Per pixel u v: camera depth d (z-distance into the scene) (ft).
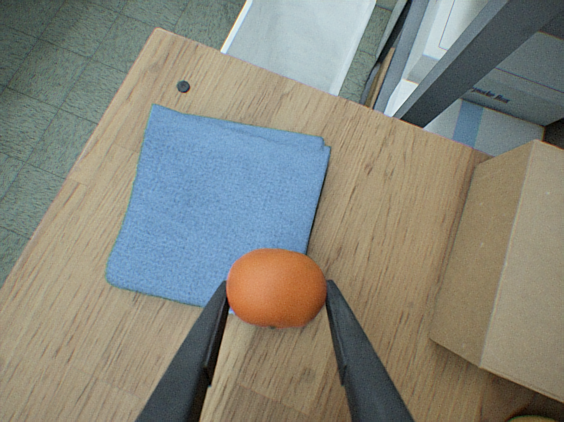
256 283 0.339
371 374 0.287
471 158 0.704
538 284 0.485
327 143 0.702
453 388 0.600
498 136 1.732
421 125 1.058
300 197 0.629
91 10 4.179
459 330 0.532
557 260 0.494
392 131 0.713
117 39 4.095
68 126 3.815
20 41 4.049
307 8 2.167
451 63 0.756
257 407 0.584
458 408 0.593
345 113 0.719
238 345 0.606
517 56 1.616
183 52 0.742
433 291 0.638
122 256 0.584
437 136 0.713
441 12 1.662
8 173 3.668
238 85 0.727
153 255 0.595
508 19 0.600
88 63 4.007
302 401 0.588
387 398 0.264
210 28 4.170
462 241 0.630
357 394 0.270
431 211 0.675
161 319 0.612
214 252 0.605
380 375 0.286
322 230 0.659
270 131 0.670
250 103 0.718
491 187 0.607
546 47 1.633
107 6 4.199
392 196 0.679
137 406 0.579
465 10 1.669
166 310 0.616
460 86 0.816
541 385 0.454
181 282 0.578
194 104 0.713
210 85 0.725
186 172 0.639
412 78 1.827
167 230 0.612
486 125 1.744
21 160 3.707
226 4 4.259
